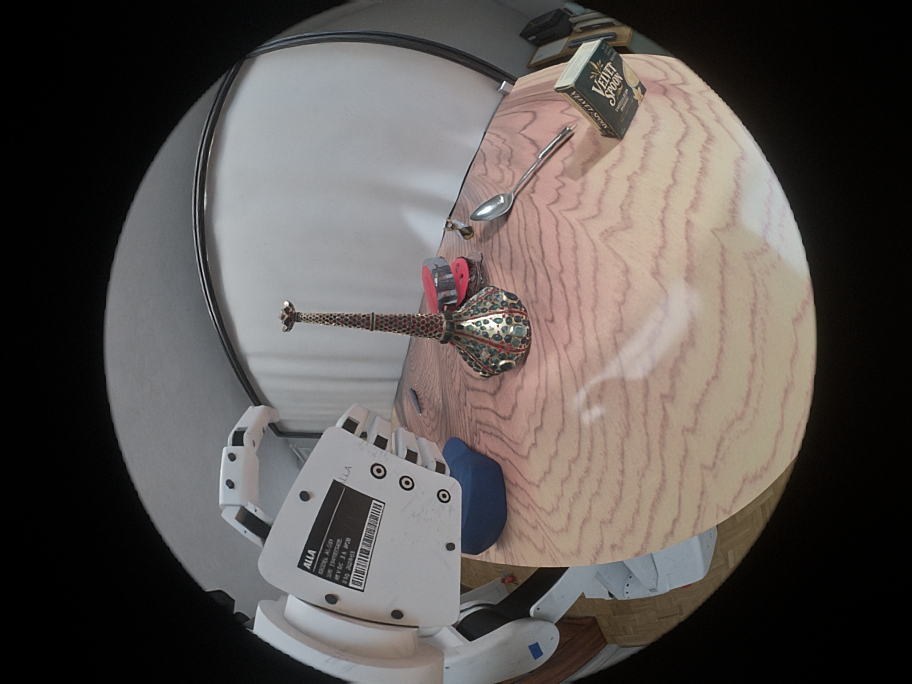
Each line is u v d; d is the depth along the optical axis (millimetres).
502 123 297
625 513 115
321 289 529
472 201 406
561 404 209
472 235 395
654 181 101
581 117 145
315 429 1029
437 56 166
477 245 382
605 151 137
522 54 396
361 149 322
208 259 282
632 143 104
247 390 606
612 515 126
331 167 320
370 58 134
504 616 160
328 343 663
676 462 90
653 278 124
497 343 207
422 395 629
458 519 81
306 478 58
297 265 453
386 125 293
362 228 455
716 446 62
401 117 286
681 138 52
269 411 102
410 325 196
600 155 144
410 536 63
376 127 290
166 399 274
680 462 87
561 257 215
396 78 205
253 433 68
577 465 178
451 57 168
